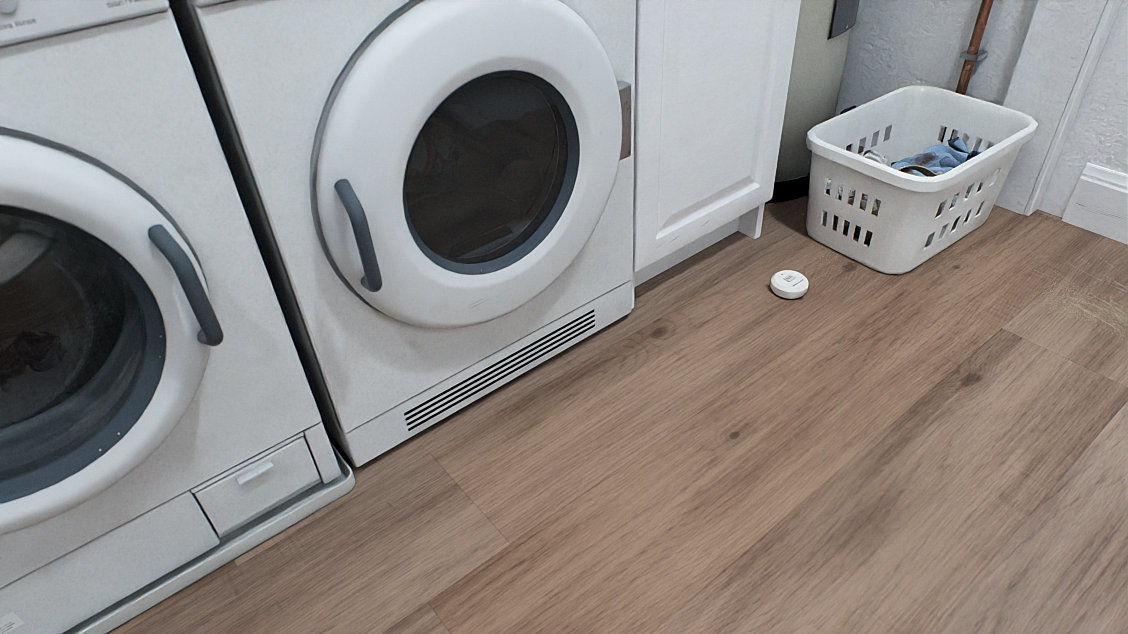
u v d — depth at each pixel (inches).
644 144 48.30
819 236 63.15
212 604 39.00
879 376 50.36
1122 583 37.57
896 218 56.00
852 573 38.75
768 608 37.42
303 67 31.51
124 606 38.98
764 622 36.84
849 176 57.64
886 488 42.96
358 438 43.93
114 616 37.59
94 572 36.62
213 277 33.34
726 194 57.53
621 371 51.95
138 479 35.69
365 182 34.15
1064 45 57.68
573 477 44.67
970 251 61.69
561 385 51.10
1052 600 37.03
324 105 32.97
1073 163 62.58
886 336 53.62
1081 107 60.31
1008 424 46.41
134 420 32.51
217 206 31.94
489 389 49.57
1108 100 58.59
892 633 36.08
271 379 37.92
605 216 48.76
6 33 24.41
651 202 51.63
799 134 67.37
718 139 53.22
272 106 31.44
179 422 35.67
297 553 41.28
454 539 41.55
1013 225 64.55
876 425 46.86
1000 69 63.96
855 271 60.17
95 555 36.21
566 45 37.90
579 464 45.45
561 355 53.59
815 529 40.98
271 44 30.23
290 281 36.21
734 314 56.45
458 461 46.08
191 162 30.39
